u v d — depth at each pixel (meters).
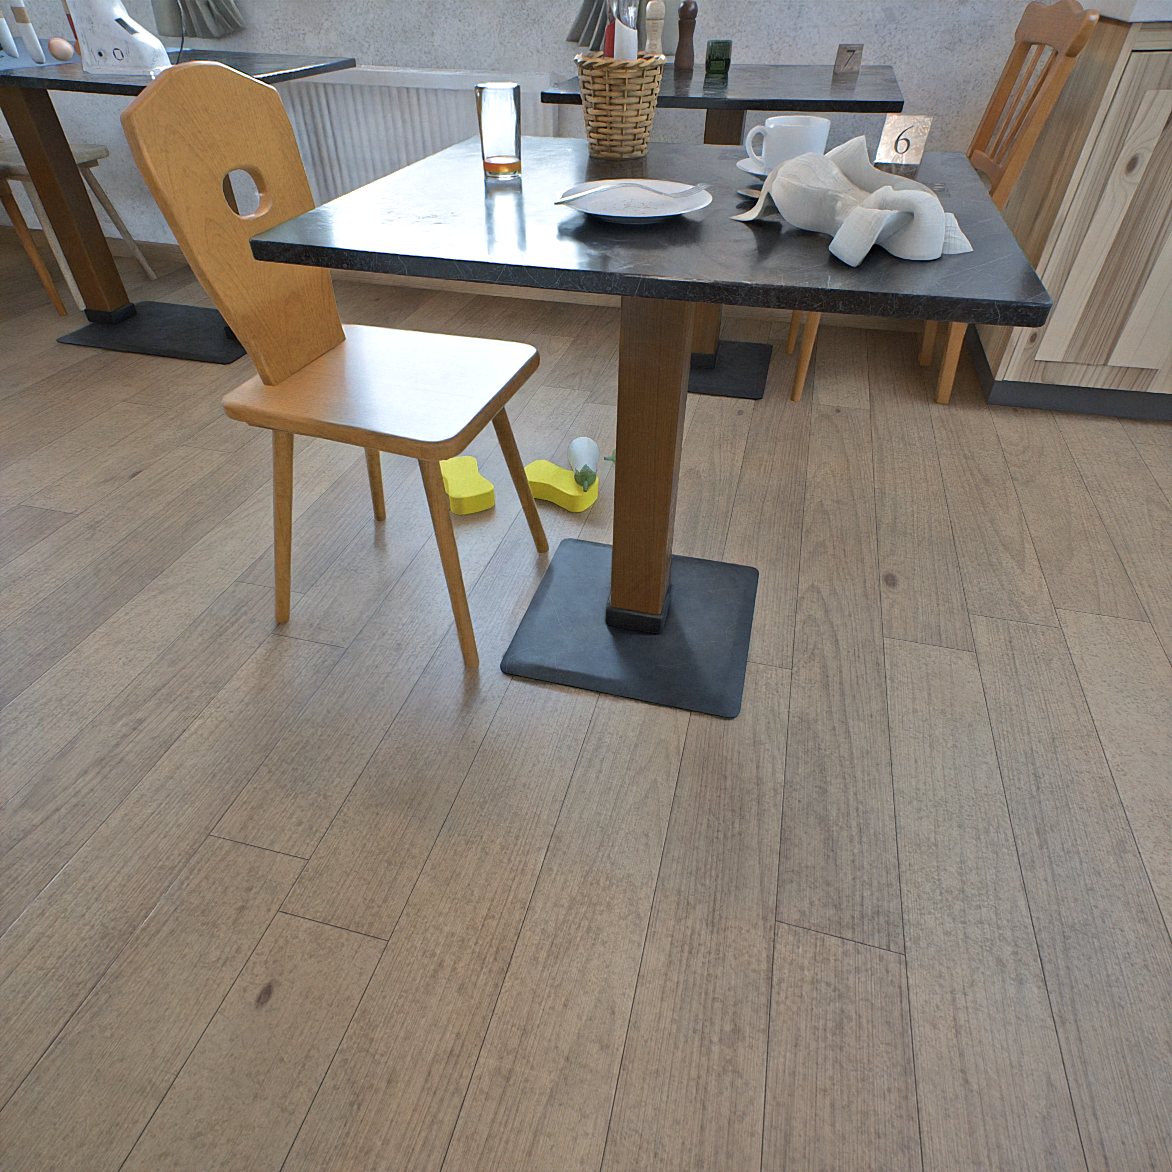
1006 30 2.142
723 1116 0.844
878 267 0.755
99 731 1.265
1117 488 1.848
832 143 2.391
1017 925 1.011
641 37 2.307
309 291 1.300
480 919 1.012
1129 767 1.209
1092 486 1.856
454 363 1.313
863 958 0.975
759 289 0.721
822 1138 0.830
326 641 1.431
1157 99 1.677
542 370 2.408
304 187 1.278
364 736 1.253
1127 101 1.692
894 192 0.773
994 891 1.047
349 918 1.015
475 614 1.491
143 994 0.945
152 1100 0.860
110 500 1.811
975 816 1.137
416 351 1.354
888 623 1.470
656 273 0.746
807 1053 0.892
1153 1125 0.846
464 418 1.152
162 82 1.030
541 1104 0.852
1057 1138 0.835
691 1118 0.842
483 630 1.454
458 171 1.111
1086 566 1.610
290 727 1.269
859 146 0.856
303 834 1.113
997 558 1.632
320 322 1.328
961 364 2.427
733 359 2.432
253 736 1.255
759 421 2.132
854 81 1.888
